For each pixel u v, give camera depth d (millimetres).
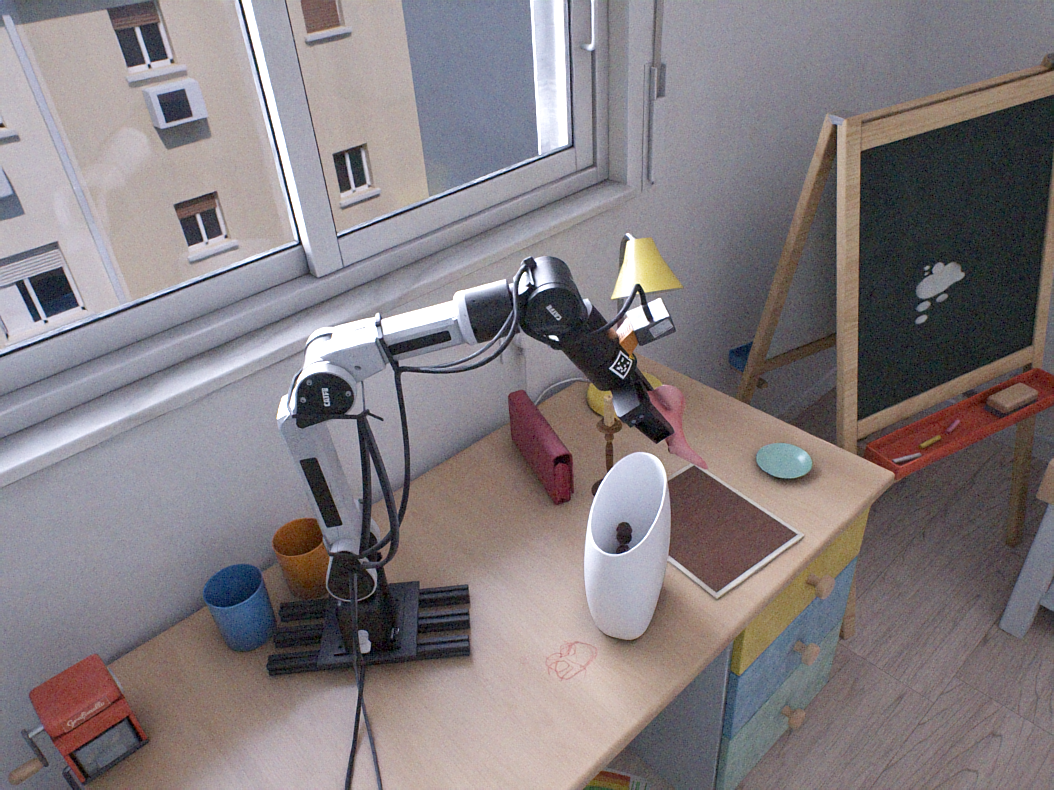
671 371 1611
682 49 1477
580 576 1196
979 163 1534
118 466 1051
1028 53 1877
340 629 1051
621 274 1277
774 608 1245
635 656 1078
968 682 1722
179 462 1109
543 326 841
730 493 1312
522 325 848
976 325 1682
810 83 1814
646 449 1421
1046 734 1622
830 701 1705
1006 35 1893
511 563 1225
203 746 1014
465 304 835
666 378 1593
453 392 1422
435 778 960
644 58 1419
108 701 956
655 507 1141
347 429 1289
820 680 1614
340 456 1302
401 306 1265
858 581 1956
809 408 2512
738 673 1256
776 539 1226
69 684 960
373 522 1071
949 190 1521
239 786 969
